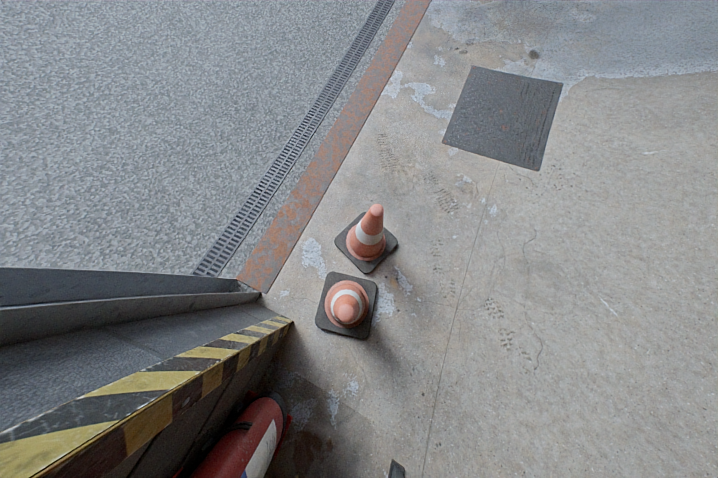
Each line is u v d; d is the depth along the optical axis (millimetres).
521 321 962
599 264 1051
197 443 527
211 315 619
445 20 1636
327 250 1056
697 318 990
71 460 232
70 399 277
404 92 1419
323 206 1138
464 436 834
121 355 356
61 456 227
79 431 247
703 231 1109
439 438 829
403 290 996
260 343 615
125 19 1560
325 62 1507
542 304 987
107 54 1458
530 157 1248
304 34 1591
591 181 1197
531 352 925
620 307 993
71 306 355
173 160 1224
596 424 864
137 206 1129
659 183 1190
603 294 1008
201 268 1023
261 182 1186
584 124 1320
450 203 1151
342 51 1543
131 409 280
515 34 1575
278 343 879
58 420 251
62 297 469
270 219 1113
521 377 896
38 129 1262
